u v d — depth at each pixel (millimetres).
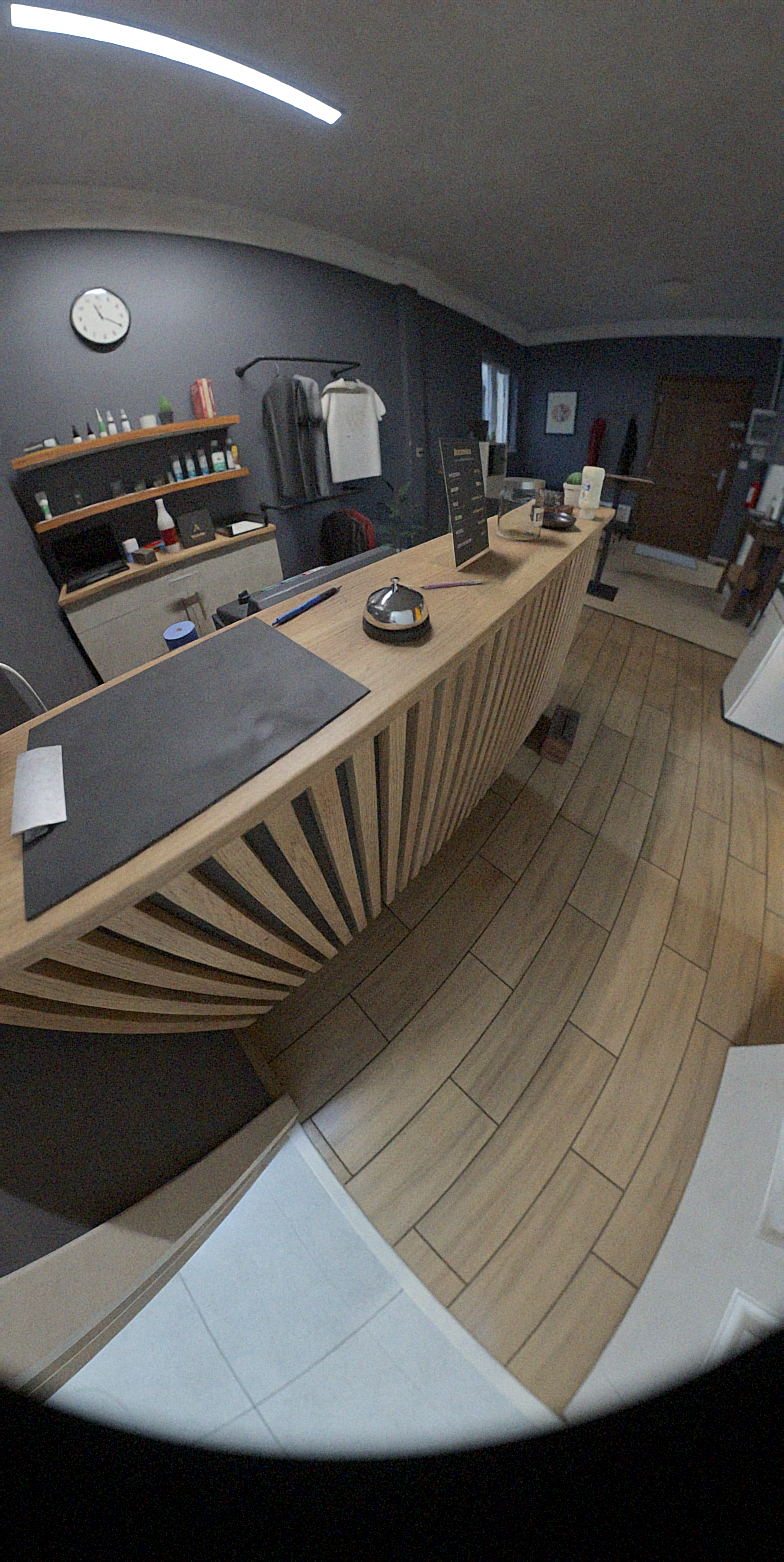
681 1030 374
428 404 2713
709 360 1994
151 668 361
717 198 577
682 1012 406
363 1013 605
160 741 260
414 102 545
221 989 361
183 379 1465
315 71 421
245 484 1953
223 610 714
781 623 839
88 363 1145
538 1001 554
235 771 230
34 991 153
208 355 1486
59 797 207
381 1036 552
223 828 195
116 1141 134
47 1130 99
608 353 2750
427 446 2910
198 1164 161
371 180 987
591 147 594
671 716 1246
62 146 463
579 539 626
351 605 450
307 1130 375
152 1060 275
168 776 228
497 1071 440
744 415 1963
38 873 154
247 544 1742
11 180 494
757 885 564
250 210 1124
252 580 1845
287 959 476
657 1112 253
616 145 542
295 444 1696
